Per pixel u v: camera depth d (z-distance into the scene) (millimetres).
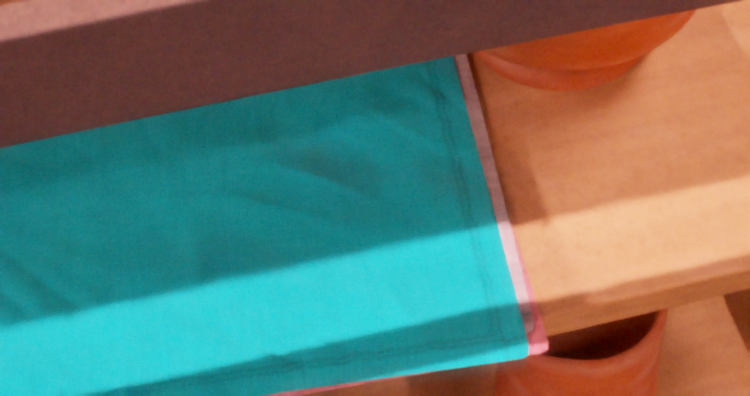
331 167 658
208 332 606
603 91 688
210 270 625
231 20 422
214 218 642
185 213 644
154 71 429
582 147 667
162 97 437
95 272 626
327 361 597
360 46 441
